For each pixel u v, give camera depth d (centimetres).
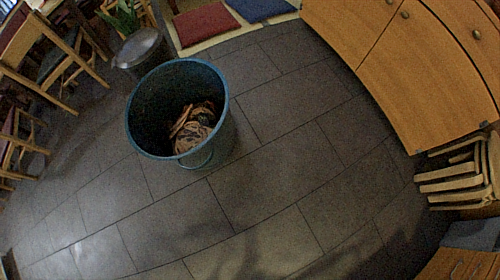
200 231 74.6
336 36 84.2
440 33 32.6
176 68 62.5
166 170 82.1
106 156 83.7
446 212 72.5
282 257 71.4
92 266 64.5
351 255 70.4
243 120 88.9
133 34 59.6
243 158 83.8
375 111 90.9
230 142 74.8
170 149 84.8
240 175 81.7
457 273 33.3
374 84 78.6
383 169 81.8
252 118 89.1
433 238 68.6
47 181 77.5
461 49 27.7
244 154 84.3
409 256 67.3
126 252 69.6
